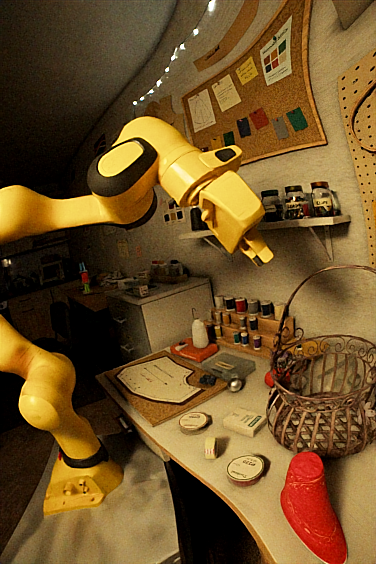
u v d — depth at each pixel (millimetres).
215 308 1217
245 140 902
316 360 765
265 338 920
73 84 1274
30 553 430
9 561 433
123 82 1416
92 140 2192
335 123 596
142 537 403
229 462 415
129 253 2015
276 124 762
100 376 943
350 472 344
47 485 532
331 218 581
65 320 2068
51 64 1092
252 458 410
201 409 668
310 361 771
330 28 552
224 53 805
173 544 387
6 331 451
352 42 526
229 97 871
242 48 742
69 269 3505
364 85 504
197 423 579
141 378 869
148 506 456
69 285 3345
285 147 776
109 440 734
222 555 725
